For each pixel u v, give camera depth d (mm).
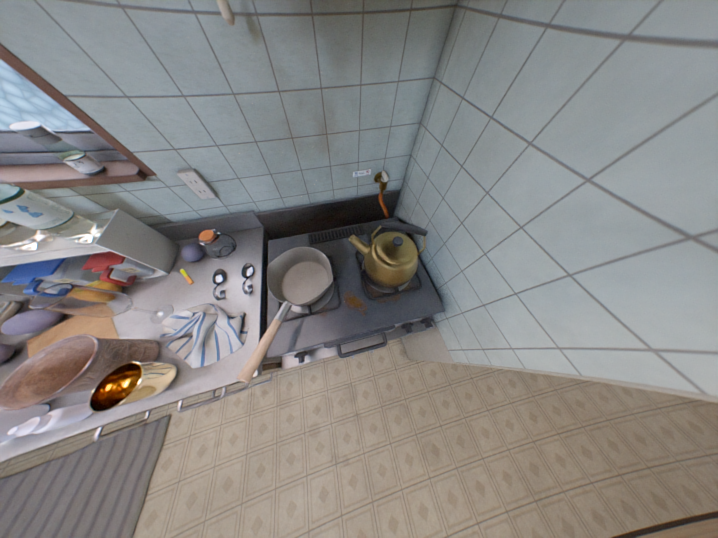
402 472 914
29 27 310
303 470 917
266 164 543
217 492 890
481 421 1012
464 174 424
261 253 668
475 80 359
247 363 359
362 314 550
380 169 654
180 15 315
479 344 492
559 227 276
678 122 187
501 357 430
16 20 305
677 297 204
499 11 306
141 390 392
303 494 880
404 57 416
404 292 583
